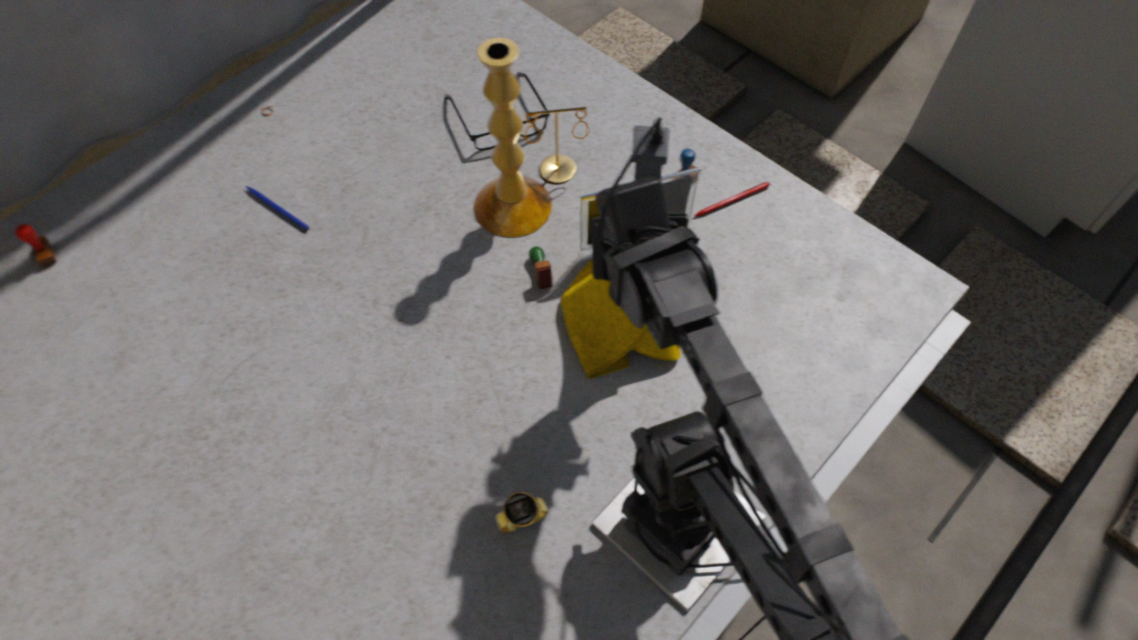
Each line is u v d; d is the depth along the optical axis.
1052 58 1.841
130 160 1.306
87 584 0.971
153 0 1.239
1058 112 1.906
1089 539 1.735
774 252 1.216
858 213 2.139
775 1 2.302
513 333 1.145
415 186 1.279
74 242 1.224
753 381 0.667
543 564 0.983
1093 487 1.793
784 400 1.093
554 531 1.004
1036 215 2.116
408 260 1.208
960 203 2.194
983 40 1.943
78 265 1.203
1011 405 1.860
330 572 0.978
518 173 1.191
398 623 0.949
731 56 2.480
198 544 0.995
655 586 0.970
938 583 1.689
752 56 2.480
